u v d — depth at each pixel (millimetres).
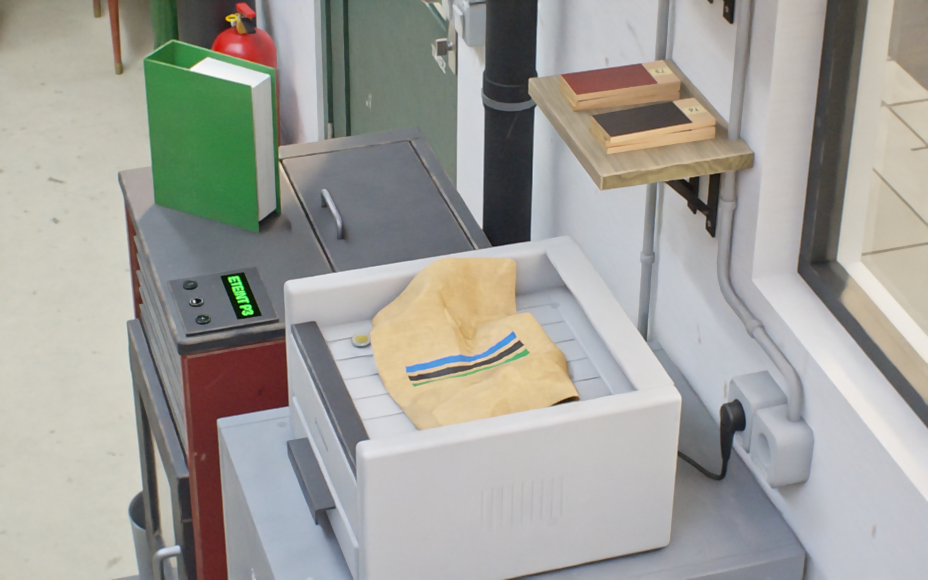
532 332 2503
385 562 2325
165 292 2979
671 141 2476
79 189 5185
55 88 5649
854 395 2338
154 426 3218
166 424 3146
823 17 2370
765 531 2491
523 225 3223
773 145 2444
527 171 3177
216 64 3070
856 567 2375
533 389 2404
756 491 2557
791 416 2444
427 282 2519
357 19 4515
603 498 2378
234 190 3101
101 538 4039
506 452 2296
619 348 2413
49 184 5205
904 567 2254
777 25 2356
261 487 2553
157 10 5486
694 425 2671
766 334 2502
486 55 3084
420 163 3306
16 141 5394
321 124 4913
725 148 2472
